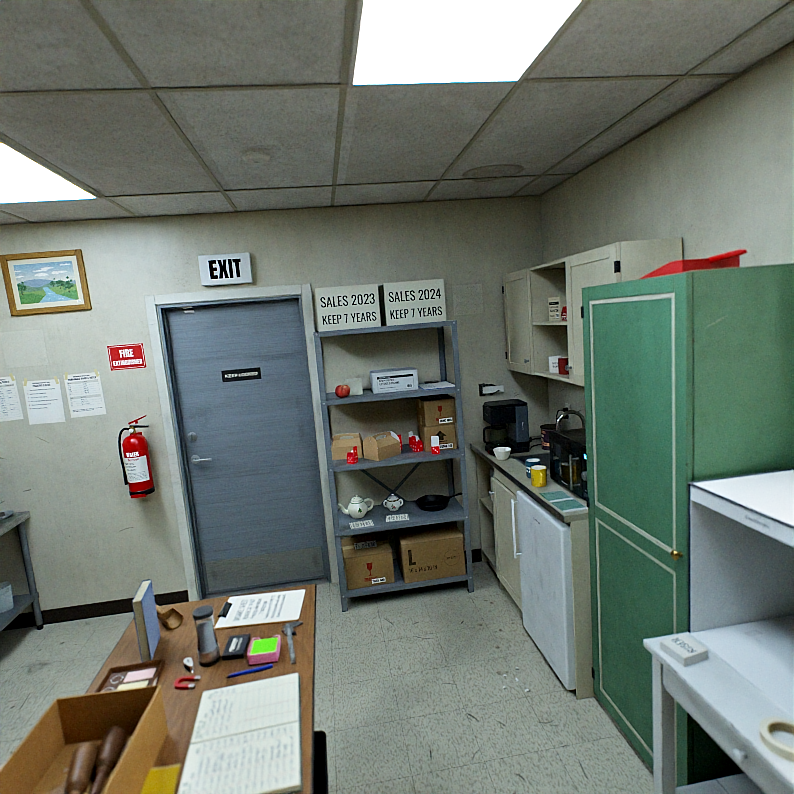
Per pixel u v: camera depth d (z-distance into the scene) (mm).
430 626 3095
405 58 1532
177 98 1694
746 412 1611
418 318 3208
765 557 1647
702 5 1407
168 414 3406
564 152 2638
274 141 2150
